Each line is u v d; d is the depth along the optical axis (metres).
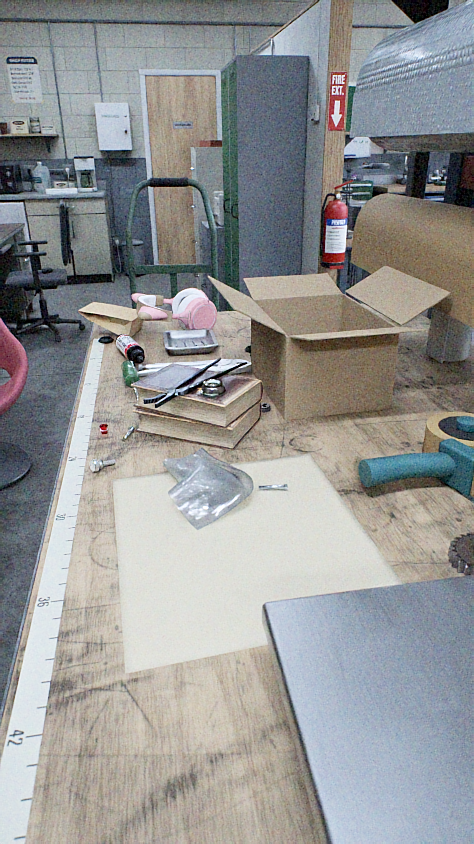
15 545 2.088
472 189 1.355
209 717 0.468
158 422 0.919
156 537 0.684
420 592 0.486
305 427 0.945
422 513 0.721
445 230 0.987
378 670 0.415
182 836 0.387
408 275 1.061
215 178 4.940
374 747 0.362
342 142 3.378
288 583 0.609
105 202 5.864
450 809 0.328
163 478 0.805
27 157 5.960
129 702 0.481
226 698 0.484
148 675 0.506
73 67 5.680
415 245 1.072
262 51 4.739
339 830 0.319
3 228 4.532
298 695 0.397
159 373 0.959
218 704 0.478
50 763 0.435
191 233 6.583
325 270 3.707
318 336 0.839
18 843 0.384
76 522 0.714
